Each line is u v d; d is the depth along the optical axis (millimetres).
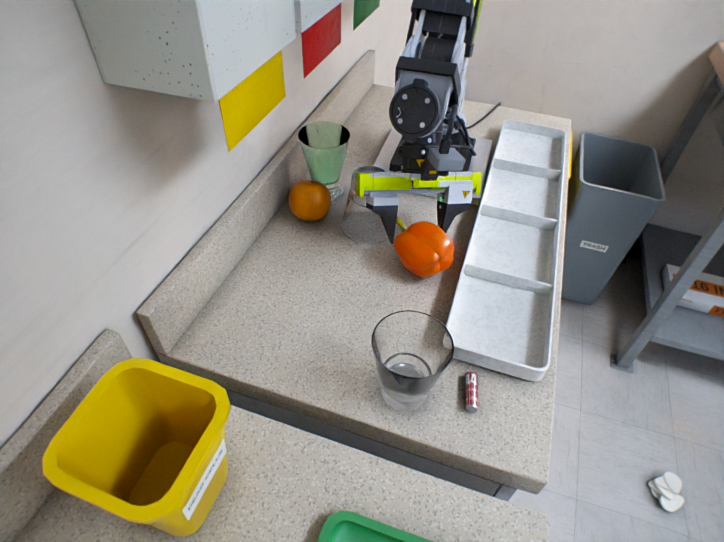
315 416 574
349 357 601
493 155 946
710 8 1416
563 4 1523
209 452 390
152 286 573
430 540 426
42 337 431
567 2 1515
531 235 771
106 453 411
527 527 448
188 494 373
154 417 458
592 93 1686
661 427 1507
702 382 1628
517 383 582
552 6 1538
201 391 401
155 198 537
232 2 380
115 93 439
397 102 575
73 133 406
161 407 449
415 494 468
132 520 327
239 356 598
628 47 1543
